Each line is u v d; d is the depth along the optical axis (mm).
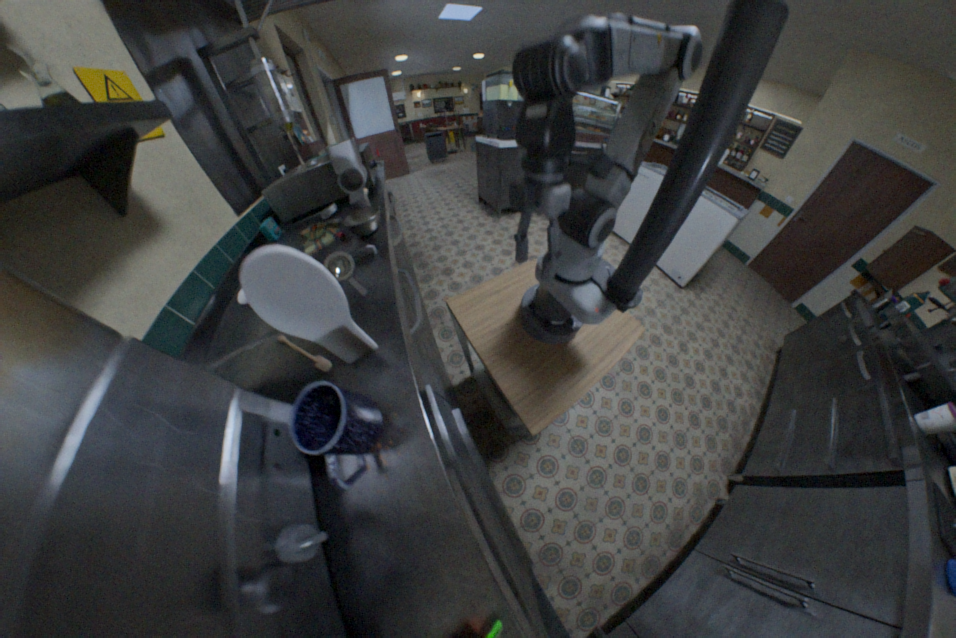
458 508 168
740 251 1865
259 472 94
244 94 412
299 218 714
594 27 80
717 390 915
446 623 78
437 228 2196
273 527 77
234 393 112
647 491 649
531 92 113
